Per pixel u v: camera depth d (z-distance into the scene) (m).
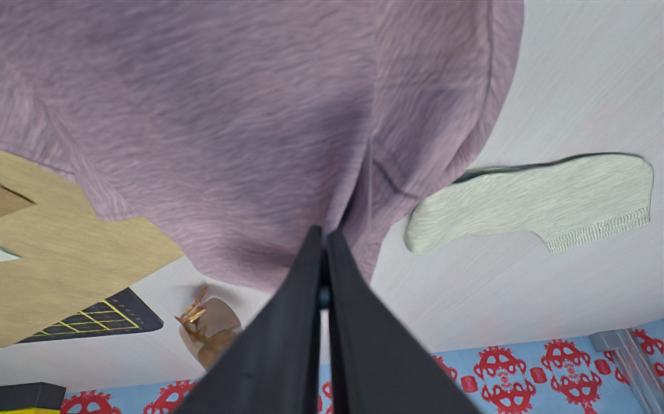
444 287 0.351
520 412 0.661
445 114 0.101
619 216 0.251
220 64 0.082
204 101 0.086
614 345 0.722
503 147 0.172
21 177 0.144
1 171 0.139
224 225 0.126
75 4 0.071
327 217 0.088
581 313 0.549
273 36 0.081
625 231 0.284
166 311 0.312
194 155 0.097
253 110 0.092
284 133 0.097
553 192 0.209
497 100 0.109
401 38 0.097
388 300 0.365
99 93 0.088
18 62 0.085
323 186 0.097
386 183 0.110
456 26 0.089
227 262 0.133
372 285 0.320
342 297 0.063
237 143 0.096
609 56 0.133
